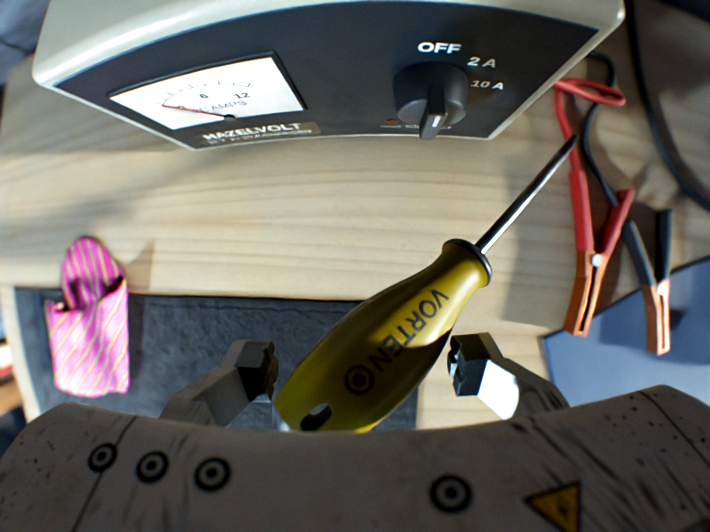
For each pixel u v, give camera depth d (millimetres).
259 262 204
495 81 100
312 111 138
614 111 169
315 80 107
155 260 211
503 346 198
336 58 92
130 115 115
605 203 179
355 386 92
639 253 168
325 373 94
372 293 200
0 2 131
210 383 86
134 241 211
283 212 199
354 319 104
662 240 169
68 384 225
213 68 88
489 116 135
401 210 193
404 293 107
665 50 153
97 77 77
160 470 50
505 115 131
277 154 194
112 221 211
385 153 189
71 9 60
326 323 203
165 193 204
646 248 179
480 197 187
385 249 196
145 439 57
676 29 147
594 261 172
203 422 74
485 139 182
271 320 206
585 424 56
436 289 107
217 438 60
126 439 56
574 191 175
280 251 202
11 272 232
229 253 205
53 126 206
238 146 195
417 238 194
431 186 189
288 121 150
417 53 87
